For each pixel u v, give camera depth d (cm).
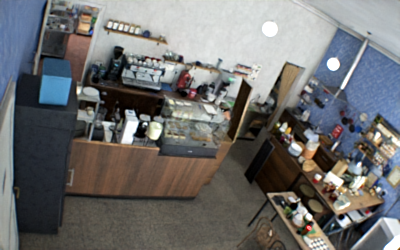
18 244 277.7
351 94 632.1
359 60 617.5
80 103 560.3
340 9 342.6
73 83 275.6
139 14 502.8
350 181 528.1
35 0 242.7
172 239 388.1
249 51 632.6
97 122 365.4
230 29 585.1
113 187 397.3
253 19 589.1
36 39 393.6
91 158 355.3
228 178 564.0
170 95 561.1
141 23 514.2
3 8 111.2
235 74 643.9
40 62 660.1
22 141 230.3
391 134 527.7
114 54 510.3
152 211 420.0
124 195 415.3
